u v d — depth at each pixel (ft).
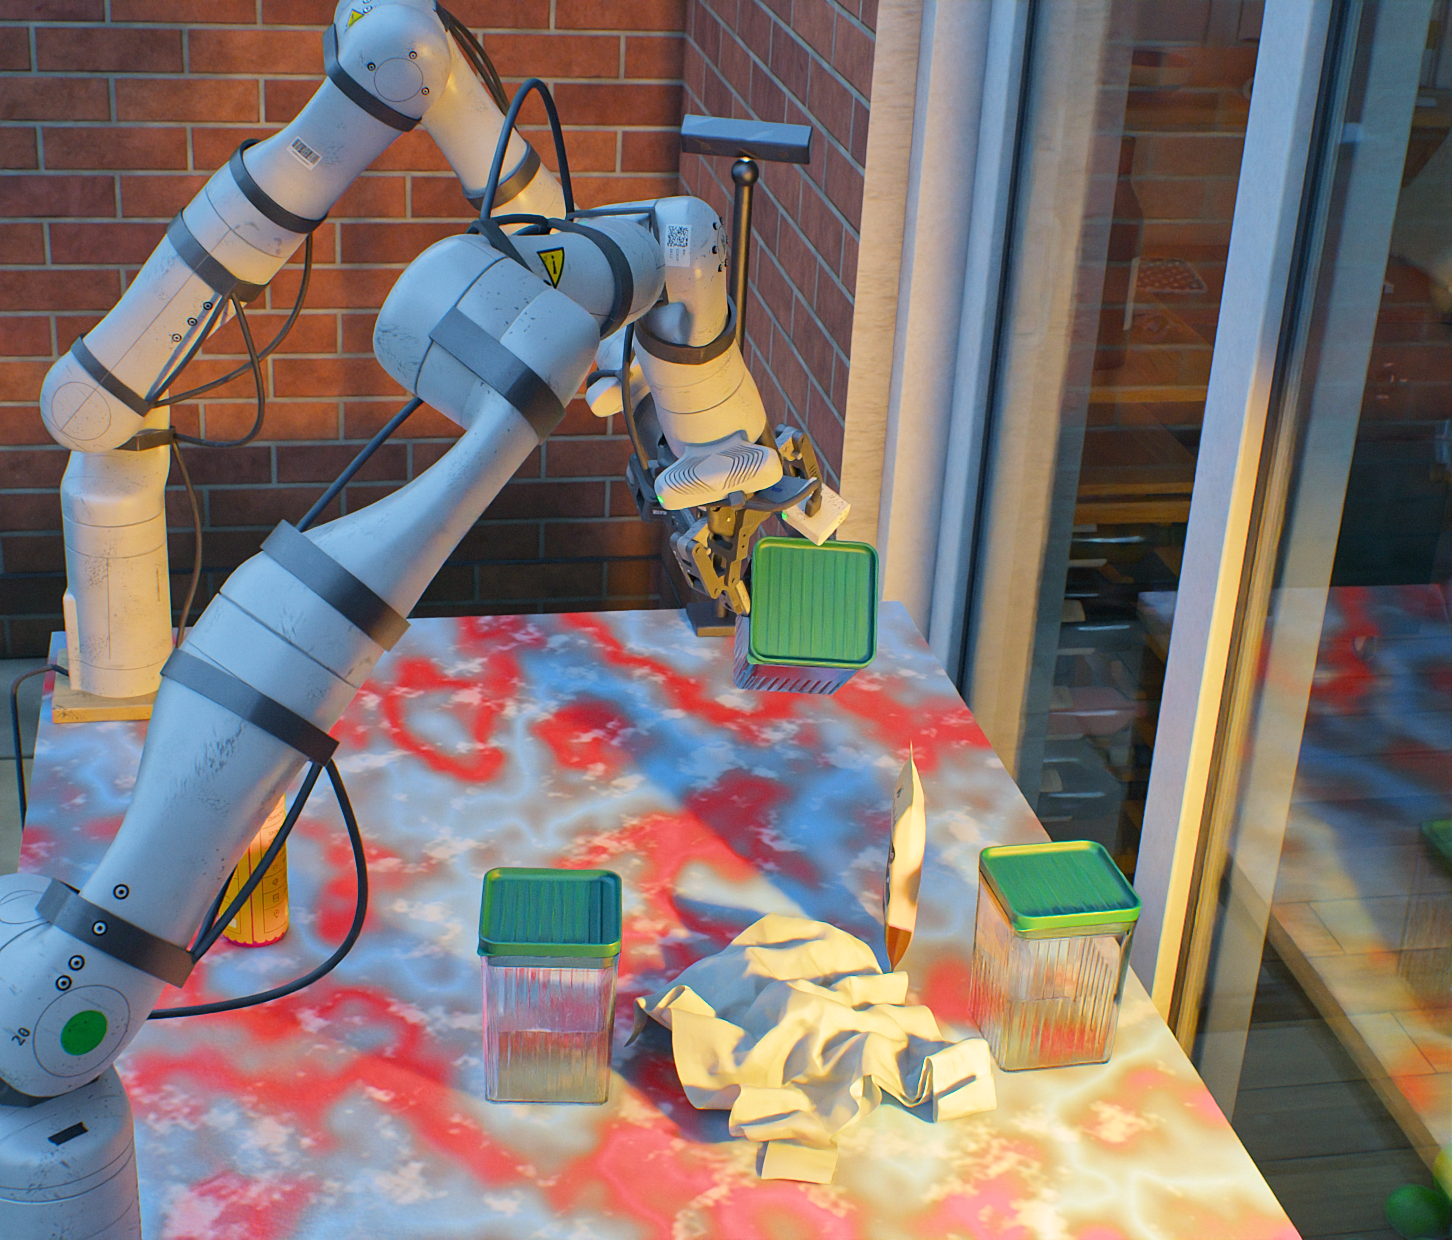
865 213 8.450
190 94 11.466
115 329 6.407
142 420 6.608
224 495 12.399
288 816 3.998
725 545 5.660
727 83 10.799
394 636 4.026
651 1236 4.943
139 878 3.853
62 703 6.882
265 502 12.463
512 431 3.994
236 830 3.945
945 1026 5.715
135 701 6.921
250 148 6.208
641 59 11.837
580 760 6.853
